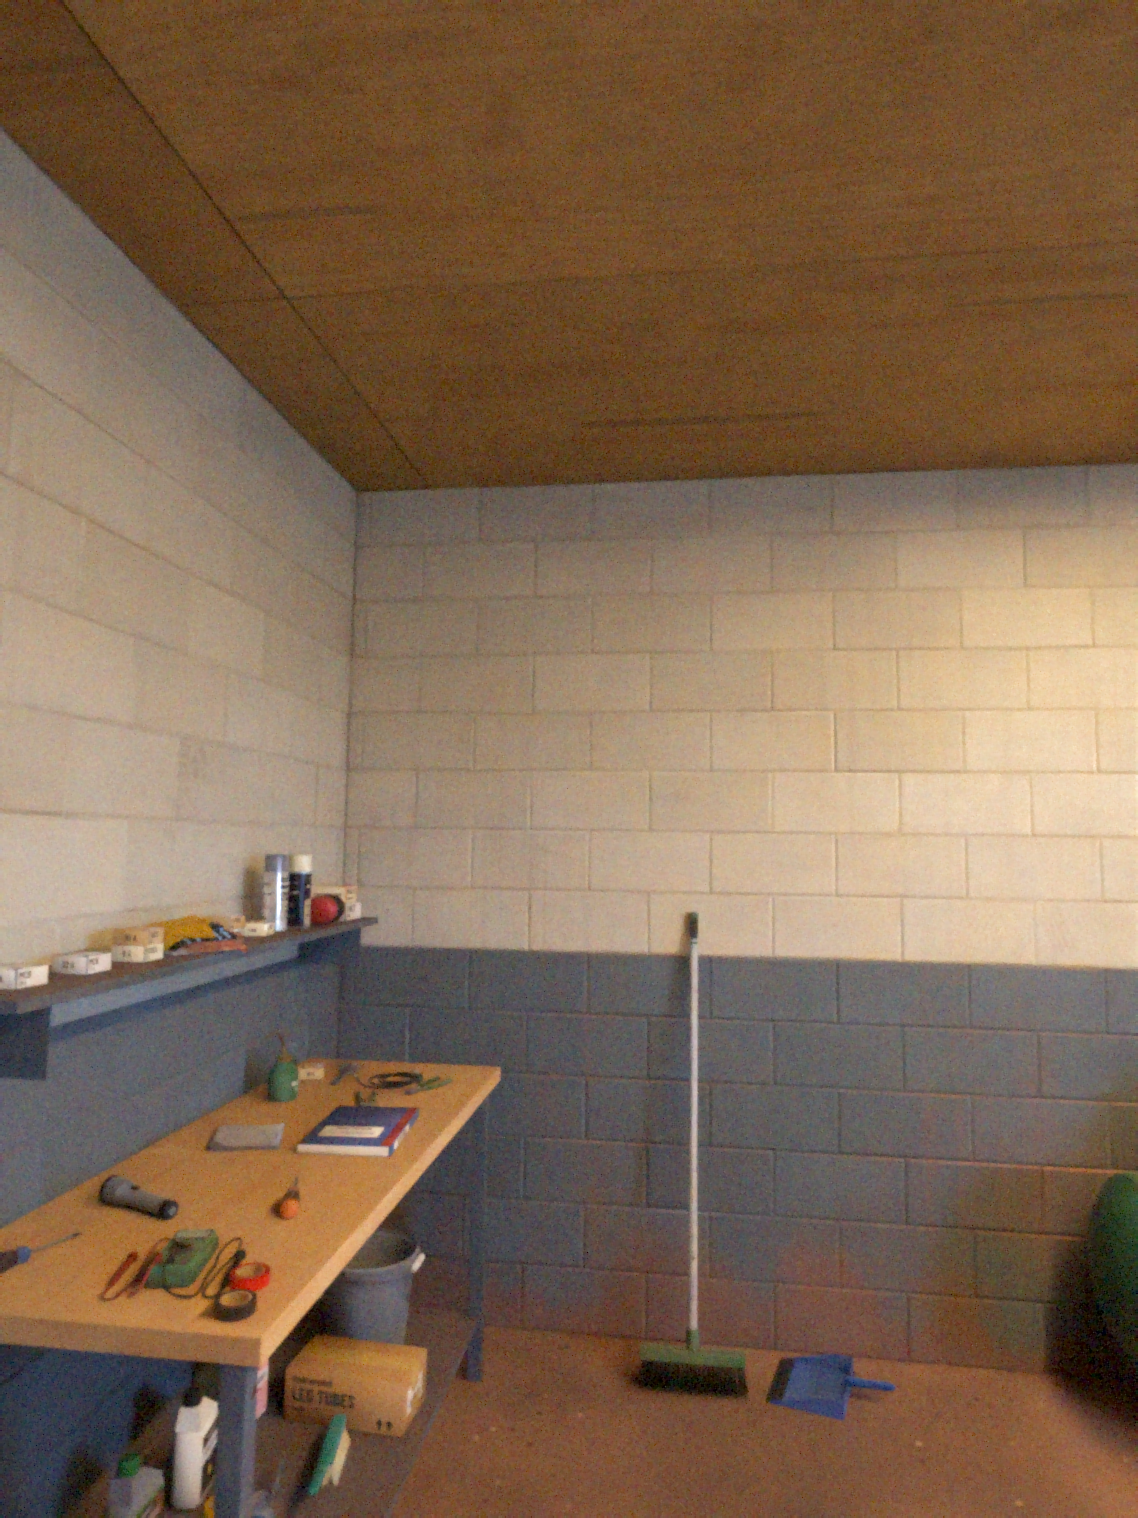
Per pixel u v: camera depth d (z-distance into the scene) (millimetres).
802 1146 2952
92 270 1894
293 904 2533
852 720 3049
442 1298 3057
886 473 3108
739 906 3043
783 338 2299
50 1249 1554
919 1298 2867
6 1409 1665
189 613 2258
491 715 3211
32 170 1725
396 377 2521
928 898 2973
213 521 2366
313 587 2983
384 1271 2458
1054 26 1414
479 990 3131
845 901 3002
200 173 1755
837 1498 2257
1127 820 2911
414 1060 3139
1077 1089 2862
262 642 2634
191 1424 1946
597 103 1575
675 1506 2222
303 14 1412
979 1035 2912
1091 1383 2757
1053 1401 2665
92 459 1894
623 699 3156
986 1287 2845
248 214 1868
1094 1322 2797
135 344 2039
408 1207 3097
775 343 2322
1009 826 2956
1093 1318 2798
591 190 1785
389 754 3247
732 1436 2487
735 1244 2952
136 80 1540
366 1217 1704
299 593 2878
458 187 1782
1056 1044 2881
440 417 2756
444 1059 3126
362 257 2002
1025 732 2975
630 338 2309
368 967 3188
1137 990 2864
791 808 3050
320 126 1634
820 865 3022
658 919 3074
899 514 3089
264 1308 1370
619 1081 3045
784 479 3151
